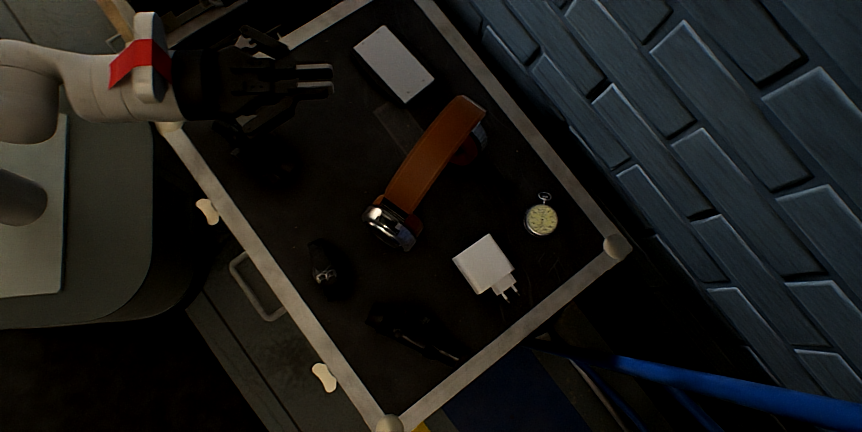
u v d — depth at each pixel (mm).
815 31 410
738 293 700
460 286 697
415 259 699
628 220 827
